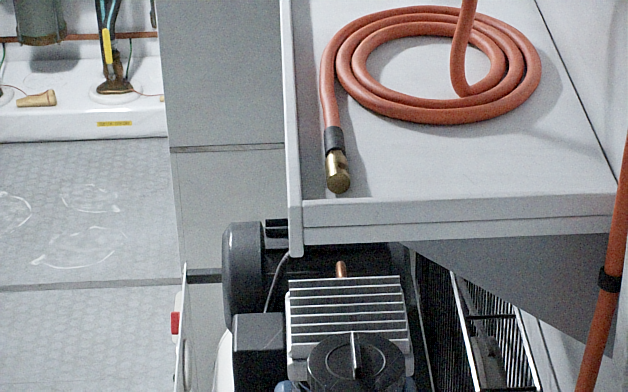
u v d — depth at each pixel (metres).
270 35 2.099
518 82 1.296
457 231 1.103
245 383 1.742
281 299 1.834
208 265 2.334
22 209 3.454
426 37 1.410
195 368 2.458
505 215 1.096
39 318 3.046
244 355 1.718
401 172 1.170
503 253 1.121
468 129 1.234
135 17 3.934
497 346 1.540
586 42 1.252
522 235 1.108
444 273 1.668
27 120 3.714
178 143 2.199
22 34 3.762
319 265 1.842
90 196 3.501
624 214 1.043
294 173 1.130
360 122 1.251
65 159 3.673
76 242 3.313
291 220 1.091
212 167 2.226
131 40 3.952
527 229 1.105
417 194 1.138
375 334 1.442
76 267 3.219
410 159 1.189
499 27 1.399
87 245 3.300
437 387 1.823
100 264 3.227
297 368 1.431
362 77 1.302
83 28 3.947
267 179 2.243
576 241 1.117
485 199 1.088
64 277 3.184
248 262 1.834
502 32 1.395
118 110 3.710
